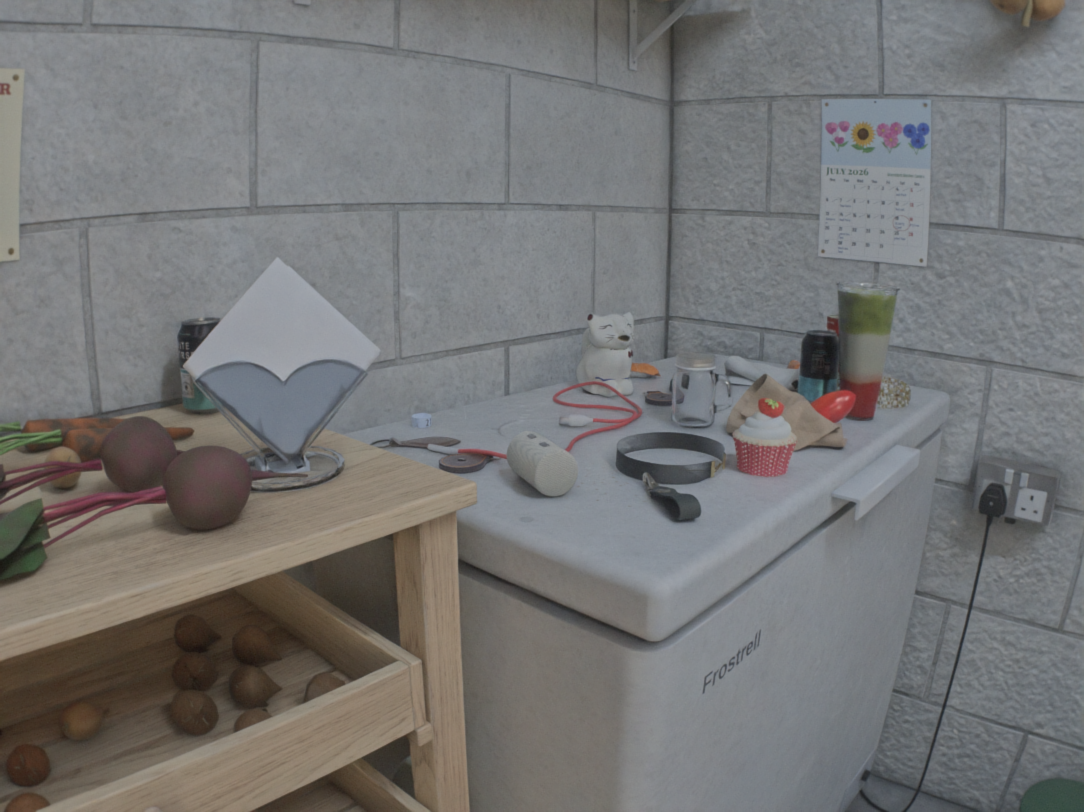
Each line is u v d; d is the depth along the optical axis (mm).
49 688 630
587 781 651
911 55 1161
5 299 693
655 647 591
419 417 981
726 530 656
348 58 959
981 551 1174
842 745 1117
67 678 652
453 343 1196
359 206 1026
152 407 855
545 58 1230
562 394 1150
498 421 1000
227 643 754
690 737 657
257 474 553
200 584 456
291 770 551
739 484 770
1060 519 1125
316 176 964
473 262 1197
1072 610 1123
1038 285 1097
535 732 687
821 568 831
